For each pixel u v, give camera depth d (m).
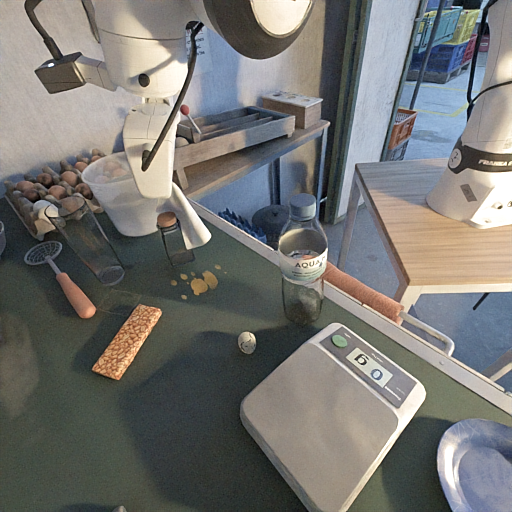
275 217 1.475
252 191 1.543
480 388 0.340
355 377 0.311
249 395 0.306
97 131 0.893
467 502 0.266
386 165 0.780
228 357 0.397
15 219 0.706
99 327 0.451
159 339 0.426
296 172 1.743
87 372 0.398
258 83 1.230
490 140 0.491
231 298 0.471
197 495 0.291
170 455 0.318
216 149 0.881
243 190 1.490
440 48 3.775
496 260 0.504
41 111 0.777
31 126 0.778
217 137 0.863
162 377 0.384
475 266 0.498
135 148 0.293
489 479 0.277
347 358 0.341
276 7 0.223
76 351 0.423
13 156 0.782
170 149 0.301
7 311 0.491
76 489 0.303
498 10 0.445
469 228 0.570
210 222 0.628
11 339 0.448
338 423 0.280
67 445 0.334
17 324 0.469
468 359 1.201
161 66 0.285
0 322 0.475
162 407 0.356
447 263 0.509
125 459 0.319
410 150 2.606
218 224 0.620
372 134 1.610
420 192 0.674
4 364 0.418
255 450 0.315
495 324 1.305
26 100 0.746
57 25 0.719
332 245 1.779
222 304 0.464
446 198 0.592
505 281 0.481
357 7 1.143
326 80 1.527
